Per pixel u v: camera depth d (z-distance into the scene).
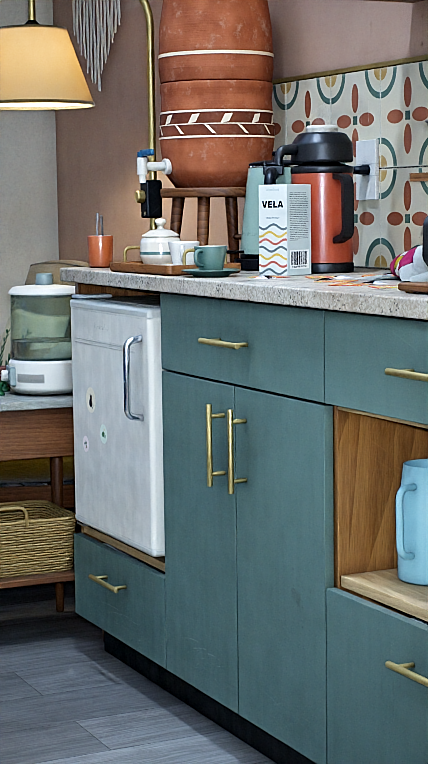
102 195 4.550
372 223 3.220
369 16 3.201
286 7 3.508
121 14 4.345
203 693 3.164
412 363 2.285
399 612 2.613
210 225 3.922
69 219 4.801
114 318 3.268
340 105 3.306
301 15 3.450
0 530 3.620
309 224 3.003
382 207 3.182
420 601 2.383
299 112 3.464
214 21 3.340
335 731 2.556
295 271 2.982
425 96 3.021
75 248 4.770
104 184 4.531
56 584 3.989
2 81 3.826
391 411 2.344
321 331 2.518
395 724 2.388
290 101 3.498
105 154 4.511
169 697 3.290
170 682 3.310
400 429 2.581
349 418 2.537
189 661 3.059
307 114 3.433
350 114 3.272
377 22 3.176
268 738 2.916
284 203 2.955
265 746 2.929
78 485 3.518
